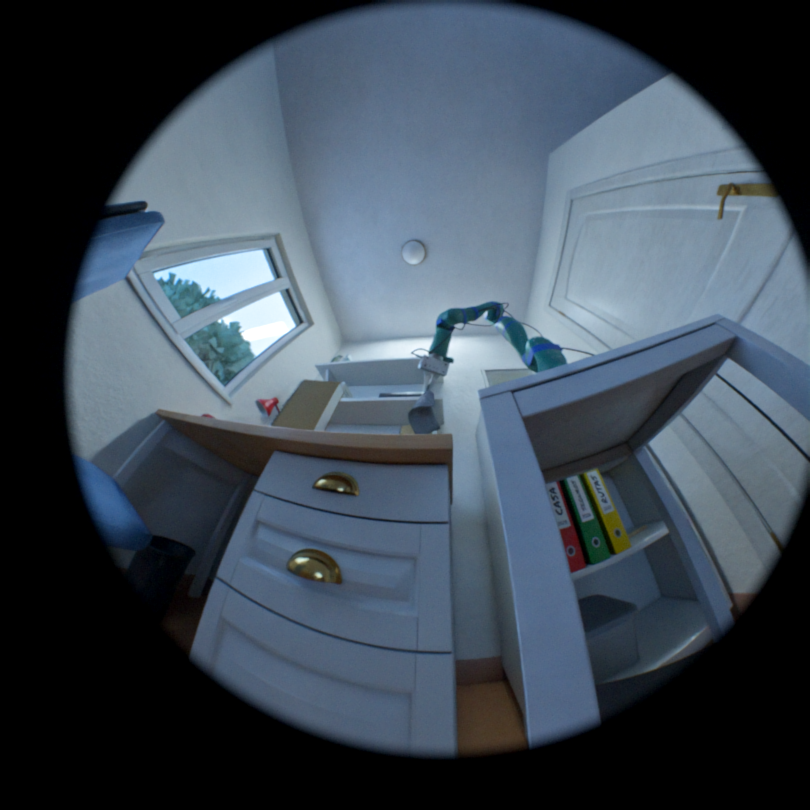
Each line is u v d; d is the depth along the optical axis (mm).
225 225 470
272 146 496
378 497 238
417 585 146
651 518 396
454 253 1425
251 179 493
